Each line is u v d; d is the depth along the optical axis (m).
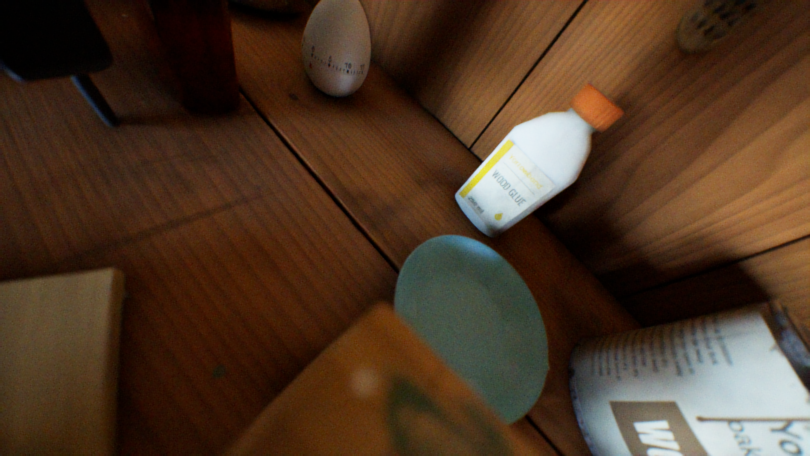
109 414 0.070
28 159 0.100
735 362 0.100
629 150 0.208
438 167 0.251
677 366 0.120
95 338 0.077
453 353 0.139
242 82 0.193
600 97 0.128
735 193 0.173
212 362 0.095
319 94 0.231
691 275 0.217
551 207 0.277
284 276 0.126
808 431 0.073
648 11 0.161
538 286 0.216
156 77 0.158
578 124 0.143
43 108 0.114
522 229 0.257
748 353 0.098
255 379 0.098
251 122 0.174
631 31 0.172
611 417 0.138
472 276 0.179
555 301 0.215
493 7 0.222
